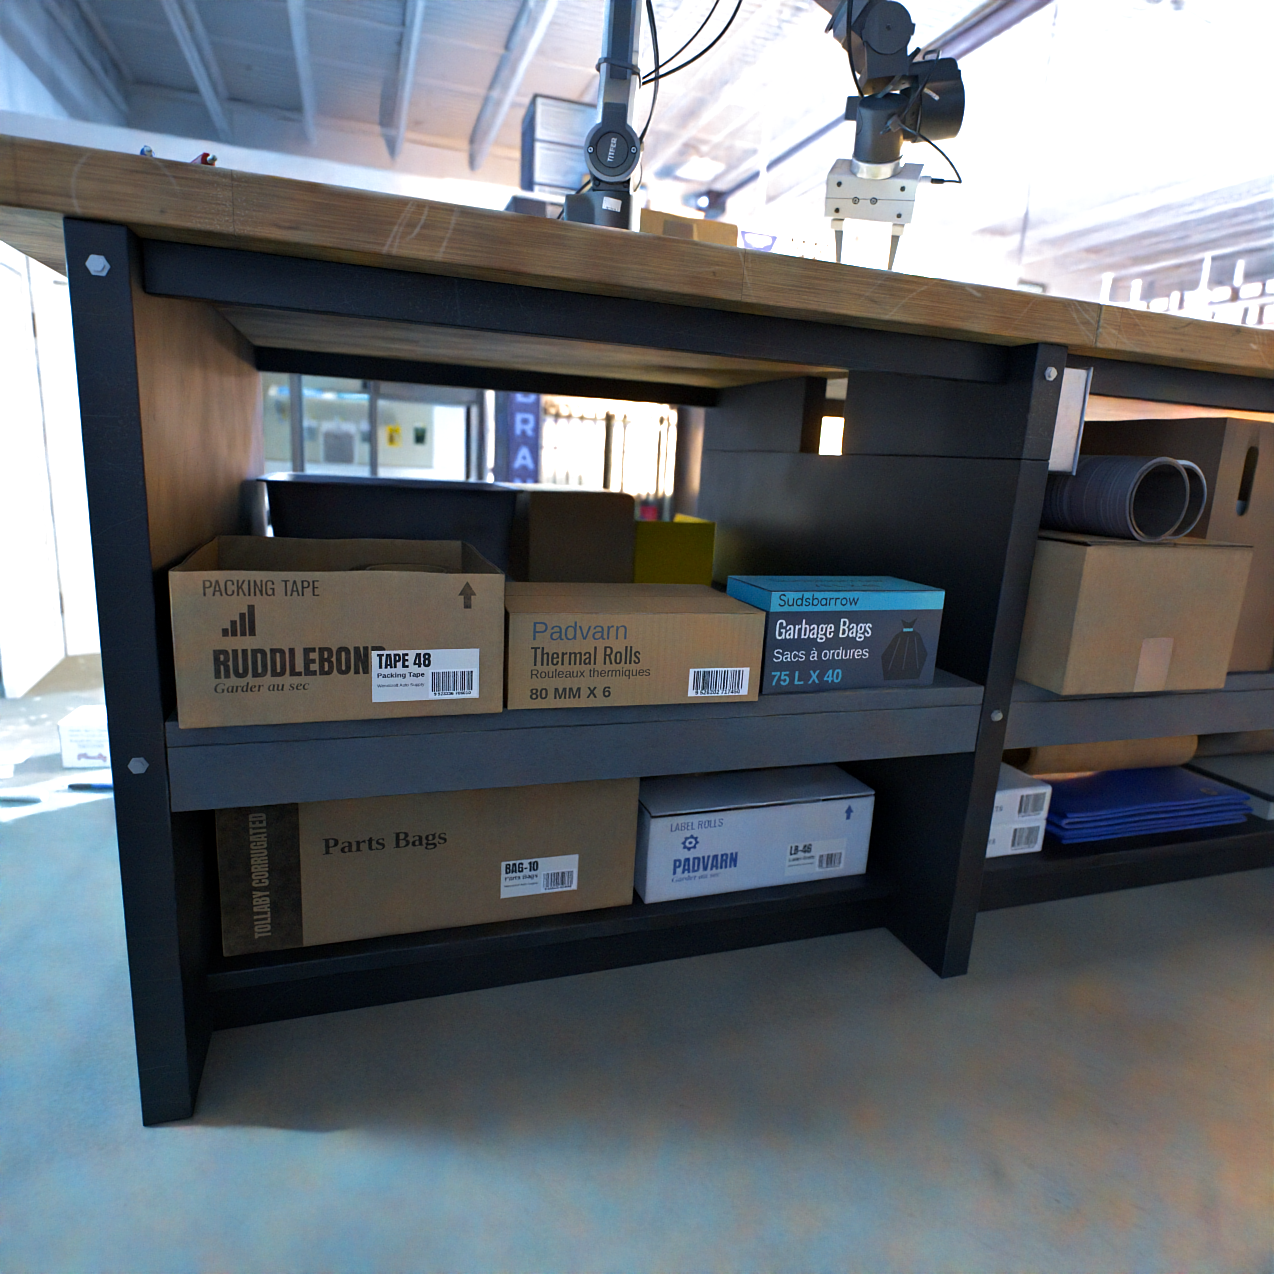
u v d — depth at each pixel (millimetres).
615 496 1409
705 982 993
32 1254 622
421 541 925
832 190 975
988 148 11634
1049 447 896
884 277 777
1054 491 978
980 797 978
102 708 1572
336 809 860
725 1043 891
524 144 2997
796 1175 731
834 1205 703
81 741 1495
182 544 756
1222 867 1346
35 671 1970
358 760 731
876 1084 845
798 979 1009
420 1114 773
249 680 666
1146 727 1045
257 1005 872
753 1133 774
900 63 885
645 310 761
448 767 759
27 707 1803
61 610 2185
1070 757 1326
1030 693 969
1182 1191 738
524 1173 716
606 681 780
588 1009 932
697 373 1379
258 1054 835
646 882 1001
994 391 923
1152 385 973
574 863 964
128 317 601
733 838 1029
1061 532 981
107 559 631
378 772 739
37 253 711
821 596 857
